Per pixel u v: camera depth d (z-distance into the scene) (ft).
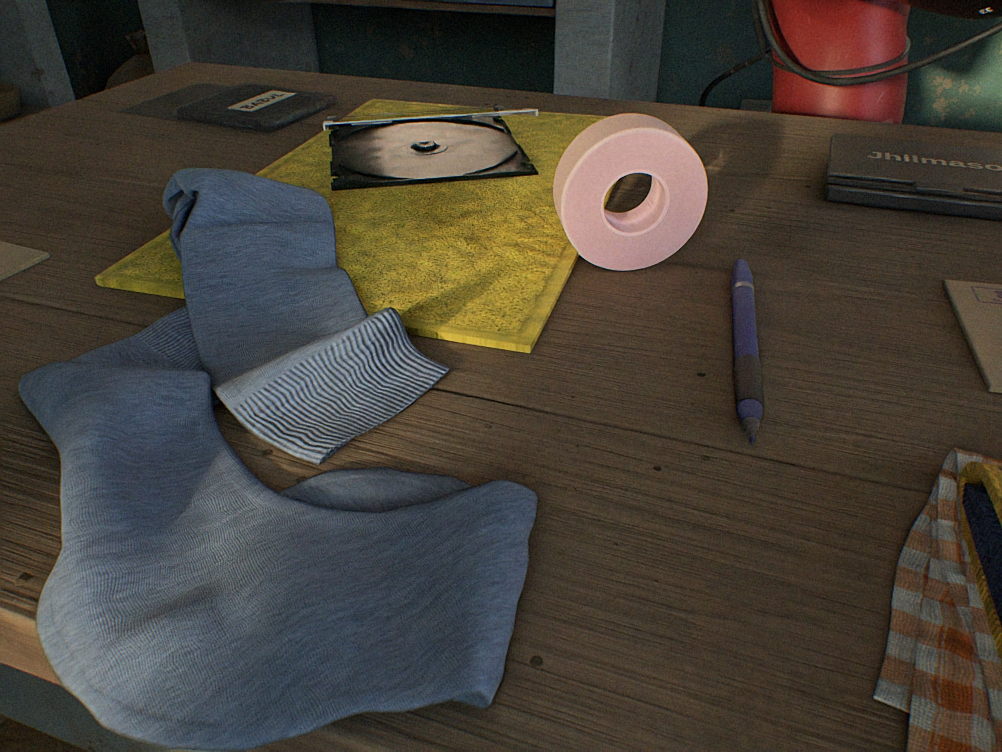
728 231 1.394
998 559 0.705
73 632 0.686
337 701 0.615
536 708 0.635
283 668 0.644
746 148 1.760
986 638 0.668
